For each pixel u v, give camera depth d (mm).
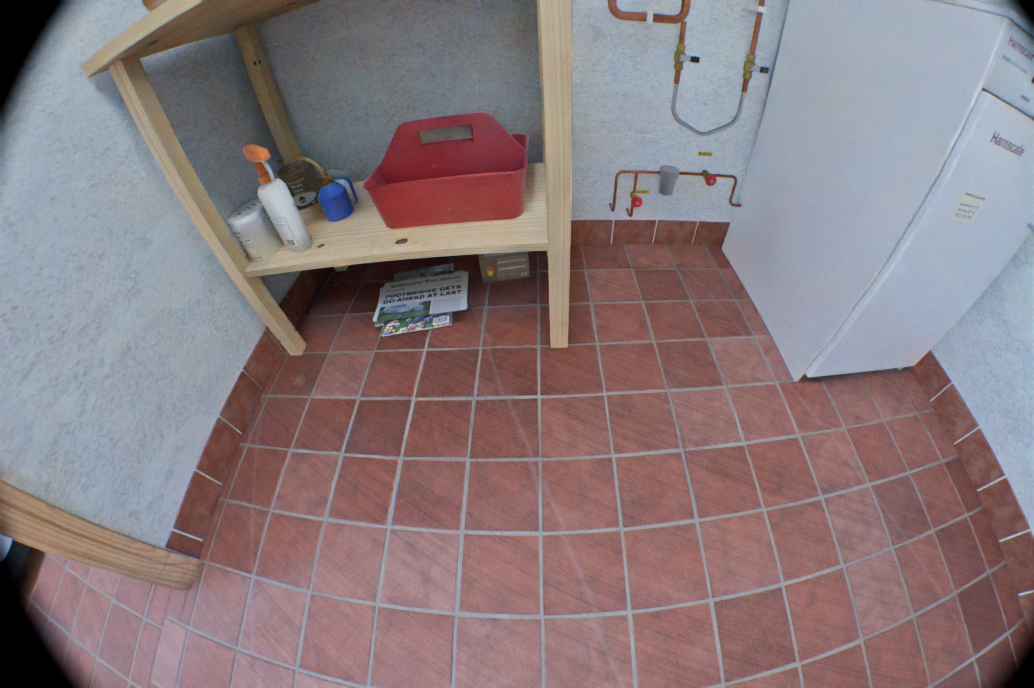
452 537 618
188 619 446
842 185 580
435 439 760
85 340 363
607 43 733
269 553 571
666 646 468
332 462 720
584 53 755
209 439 642
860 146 507
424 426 782
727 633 468
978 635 318
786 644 434
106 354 405
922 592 422
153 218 499
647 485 671
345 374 887
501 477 699
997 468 471
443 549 602
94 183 353
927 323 599
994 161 294
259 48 627
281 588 527
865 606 442
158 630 412
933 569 444
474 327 980
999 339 497
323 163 947
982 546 434
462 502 666
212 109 605
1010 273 456
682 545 585
